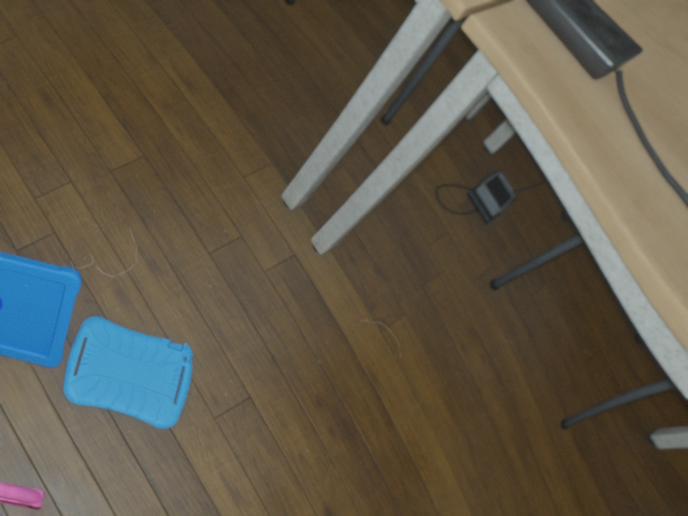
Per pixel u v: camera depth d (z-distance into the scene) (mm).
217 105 1442
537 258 1207
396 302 1343
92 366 1256
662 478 1270
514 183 1462
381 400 1285
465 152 1470
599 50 623
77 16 1489
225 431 1253
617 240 602
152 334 1295
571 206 680
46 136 1395
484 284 1372
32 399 1251
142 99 1433
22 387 1256
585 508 1240
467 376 1310
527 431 1284
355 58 1517
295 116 1449
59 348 1222
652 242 586
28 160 1378
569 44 649
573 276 1404
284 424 1262
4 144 1385
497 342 1336
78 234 1340
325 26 1540
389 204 1406
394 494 1235
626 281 641
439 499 1235
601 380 1331
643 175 611
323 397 1280
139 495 1215
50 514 1198
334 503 1226
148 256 1336
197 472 1231
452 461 1258
